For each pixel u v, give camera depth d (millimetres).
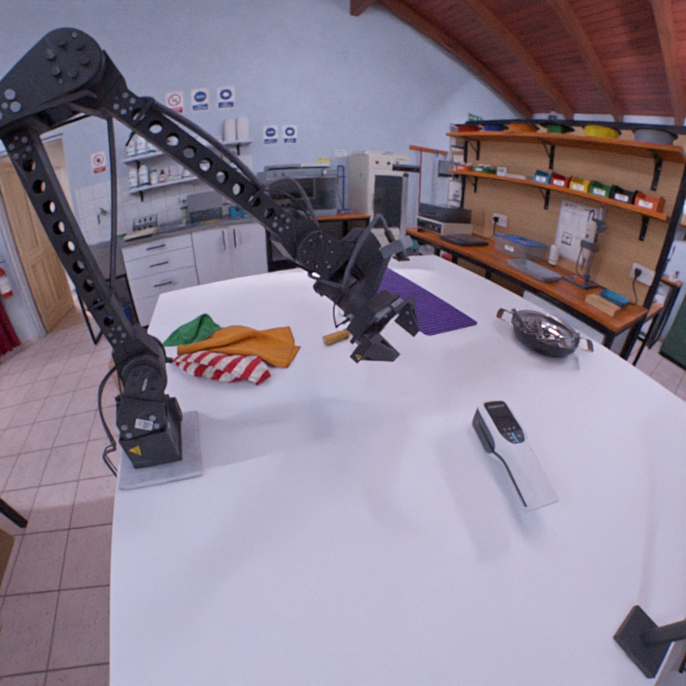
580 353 707
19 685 348
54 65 132
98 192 2042
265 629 232
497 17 1627
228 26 1687
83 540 854
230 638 217
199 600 250
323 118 2572
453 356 698
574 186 1033
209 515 357
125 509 338
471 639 212
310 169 2346
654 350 2216
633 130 679
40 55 120
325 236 408
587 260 1214
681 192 661
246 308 920
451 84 2745
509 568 279
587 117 2408
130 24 1337
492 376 629
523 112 3051
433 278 1169
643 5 827
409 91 2668
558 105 2424
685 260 1917
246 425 512
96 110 189
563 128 984
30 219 2095
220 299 988
